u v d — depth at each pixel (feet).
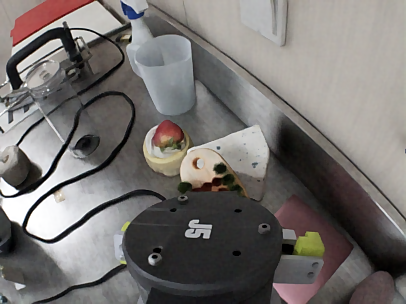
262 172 1.138
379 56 0.666
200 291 0.236
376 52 0.669
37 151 1.653
